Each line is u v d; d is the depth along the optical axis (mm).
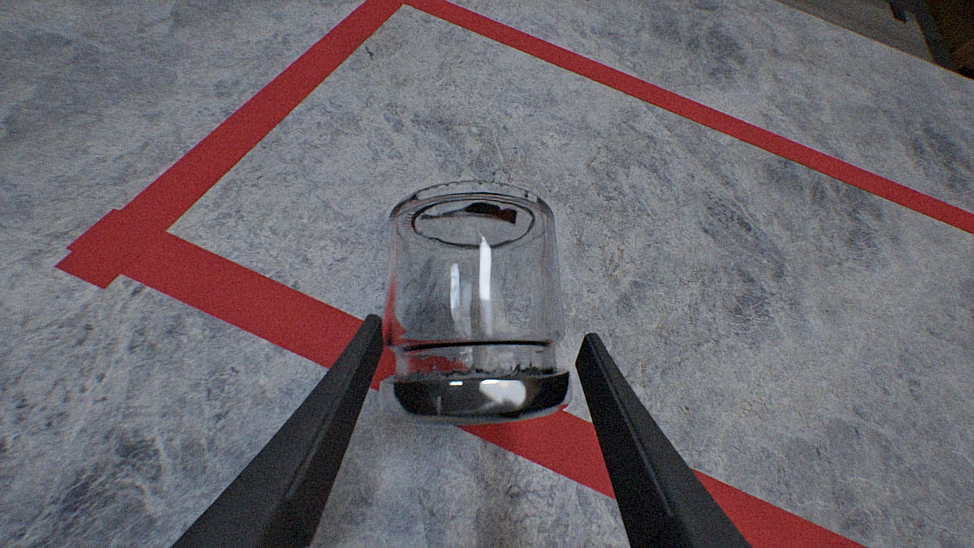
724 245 282
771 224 301
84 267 196
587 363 105
